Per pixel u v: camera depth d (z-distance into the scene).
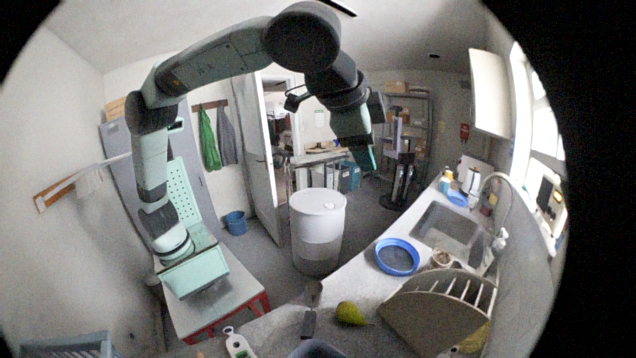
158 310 1.222
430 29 0.449
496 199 0.439
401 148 1.796
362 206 2.492
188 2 0.468
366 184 3.197
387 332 0.296
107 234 0.918
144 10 0.346
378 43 1.214
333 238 1.283
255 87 1.156
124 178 1.214
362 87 0.137
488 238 0.373
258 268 1.721
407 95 2.006
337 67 0.118
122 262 1.008
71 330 0.235
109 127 0.951
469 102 1.081
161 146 0.319
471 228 0.528
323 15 0.069
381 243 0.560
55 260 0.320
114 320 0.585
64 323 0.217
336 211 1.165
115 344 0.465
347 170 2.681
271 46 0.106
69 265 0.414
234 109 1.871
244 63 0.136
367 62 2.034
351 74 0.125
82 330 0.301
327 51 0.097
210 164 1.920
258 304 1.342
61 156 0.453
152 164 0.328
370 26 0.867
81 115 0.631
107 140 0.987
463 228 0.582
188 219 0.676
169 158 0.529
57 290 0.267
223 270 0.633
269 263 1.766
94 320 0.422
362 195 2.807
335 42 0.086
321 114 2.513
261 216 2.343
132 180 1.266
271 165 1.480
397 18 0.550
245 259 1.859
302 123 2.425
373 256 0.537
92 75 0.641
